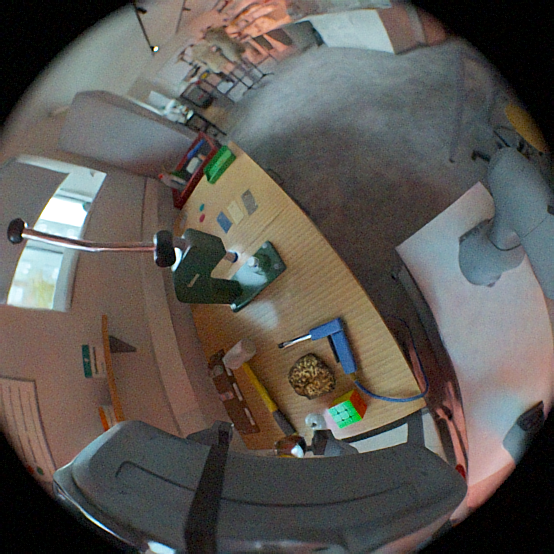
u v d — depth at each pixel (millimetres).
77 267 479
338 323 359
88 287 490
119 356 462
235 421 497
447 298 374
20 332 181
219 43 1145
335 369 368
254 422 471
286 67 1911
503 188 95
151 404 441
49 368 231
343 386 350
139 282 702
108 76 941
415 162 905
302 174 1504
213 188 762
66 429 169
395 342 301
